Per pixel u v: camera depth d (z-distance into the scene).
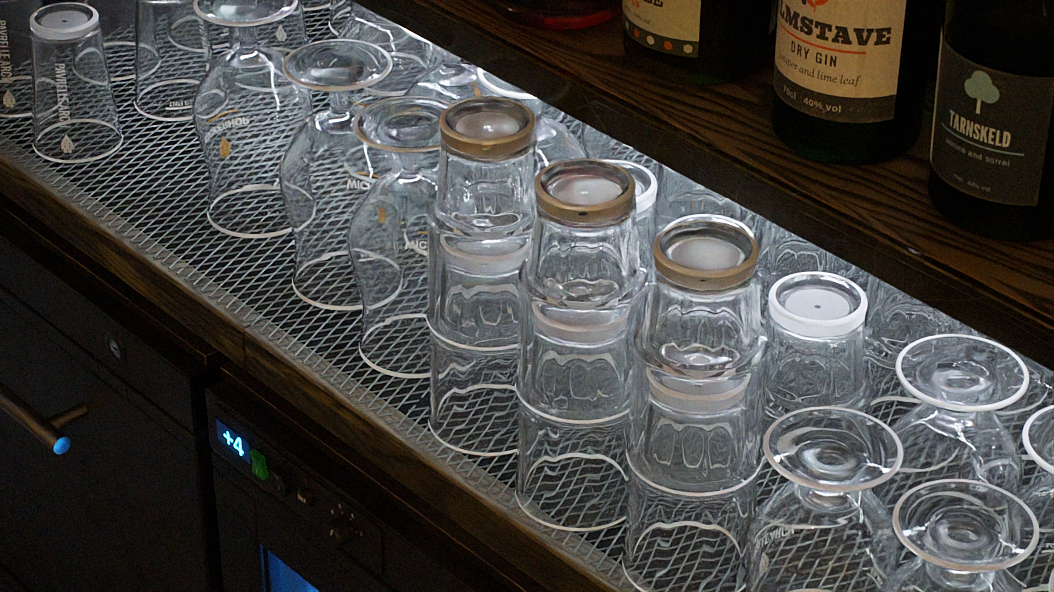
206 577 1.764
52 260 1.790
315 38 1.863
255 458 1.606
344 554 1.577
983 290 1.140
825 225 1.208
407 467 1.406
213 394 1.639
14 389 1.918
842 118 1.223
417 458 1.395
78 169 1.680
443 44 1.411
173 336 1.688
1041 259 1.165
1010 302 1.130
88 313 1.750
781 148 1.261
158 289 1.576
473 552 1.474
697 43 1.299
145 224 1.614
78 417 1.812
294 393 1.482
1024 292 1.138
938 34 1.311
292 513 1.615
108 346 1.740
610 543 1.318
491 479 1.368
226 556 1.721
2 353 1.909
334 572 1.598
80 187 1.655
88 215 1.624
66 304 1.775
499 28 1.384
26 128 1.732
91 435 1.831
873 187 1.225
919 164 1.247
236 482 1.663
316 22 1.885
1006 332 1.136
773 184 1.229
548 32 1.380
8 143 1.712
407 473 1.409
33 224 1.815
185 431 1.697
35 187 1.669
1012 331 1.133
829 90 1.216
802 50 1.215
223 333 1.527
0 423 1.970
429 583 1.501
